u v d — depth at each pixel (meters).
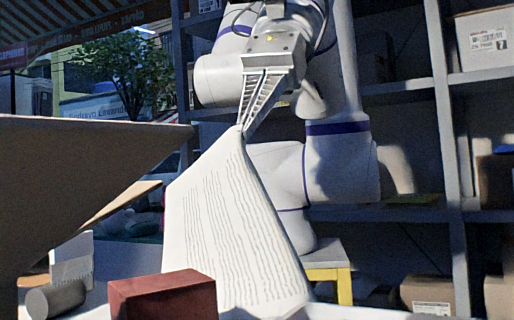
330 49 0.739
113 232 2.103
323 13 0.672
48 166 0.090
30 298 0.449
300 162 1.162
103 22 4.170
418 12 1.711
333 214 1.453
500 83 1.311
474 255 1.545
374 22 1.805
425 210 1.329
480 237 1.567
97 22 4.214
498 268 1.382
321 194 1.147
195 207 0.535
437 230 1.648
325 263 1.060
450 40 1.614
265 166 1.186
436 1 1.297
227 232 0.486
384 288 1.555
